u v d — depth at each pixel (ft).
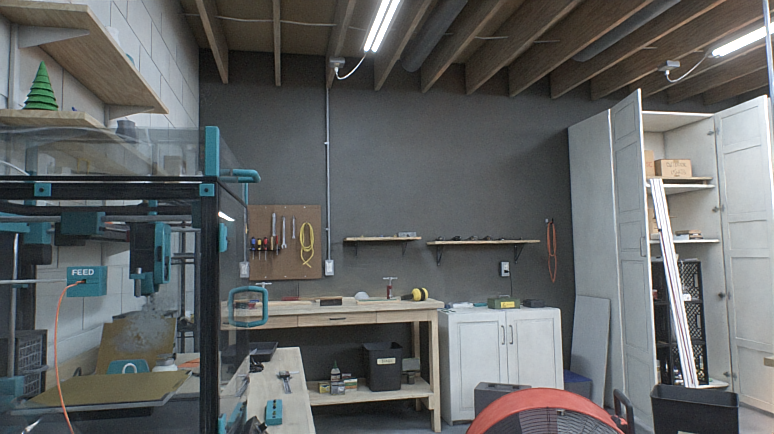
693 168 14.628
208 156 2.135
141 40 7.730
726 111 13.479
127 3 7.042
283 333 13.093
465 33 10.877
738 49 11.970
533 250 14.673
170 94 9.723
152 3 8.403
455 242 13.357
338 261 13.521
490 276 14.348
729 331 13.531
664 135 15.729
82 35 4.120
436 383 11.760
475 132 14.597
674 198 15.340
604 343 13.144
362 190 13.801
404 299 12.583
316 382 12.963
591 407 5.662
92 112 5.709
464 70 14.678
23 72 4.182
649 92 14.868
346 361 13.359
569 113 15.255
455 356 12.188
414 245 13.973
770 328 12.212
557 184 14.991
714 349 13.944
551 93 15.126
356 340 13.454
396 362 12.044
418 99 14.327
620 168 12.679
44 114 3.716
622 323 12.757
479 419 6.015
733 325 13.331
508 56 11.875
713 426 7.334
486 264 14.352
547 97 15.148
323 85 13.810
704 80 14.573
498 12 11.588
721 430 7.281
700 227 14.392
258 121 13.384
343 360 13.345
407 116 14.222
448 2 9.569
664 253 13.038
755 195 12.600
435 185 14.230
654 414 7.769
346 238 12.953
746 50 11.764
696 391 8.198
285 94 13.583
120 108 6.158
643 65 13.196
